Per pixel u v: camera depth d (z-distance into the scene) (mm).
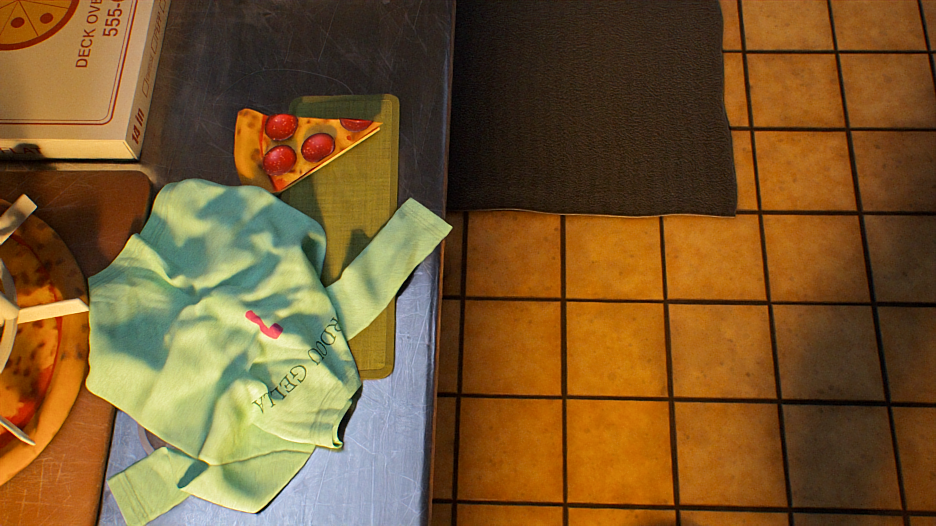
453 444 1816
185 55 1124
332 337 959
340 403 933
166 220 1032
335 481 916
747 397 1837
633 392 1847
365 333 972
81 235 1017
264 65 1115
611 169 2040
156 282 994
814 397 1833
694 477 1778
